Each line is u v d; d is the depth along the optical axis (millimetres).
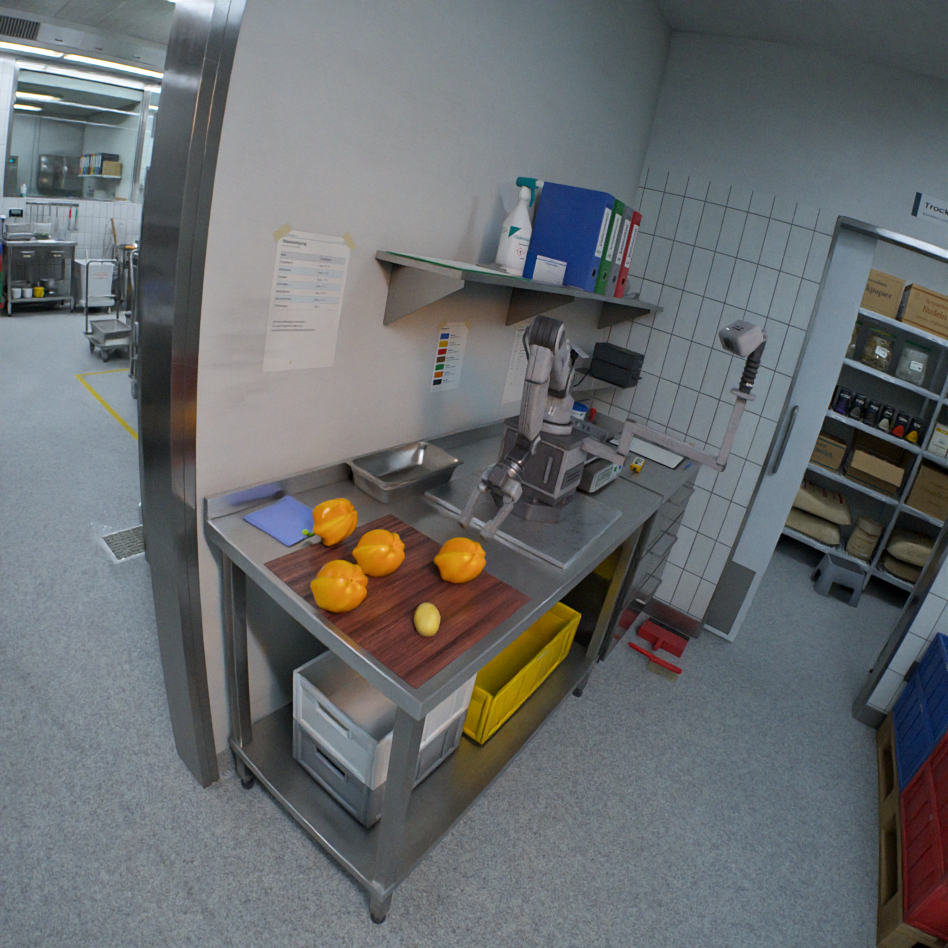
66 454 2781
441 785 1402
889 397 3691
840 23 1574
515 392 2134
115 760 1322
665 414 2587
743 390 1167
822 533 3756
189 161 809
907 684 2069
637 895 1362
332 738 1212
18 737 1236
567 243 1708
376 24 998
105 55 4680
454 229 1490
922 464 3283
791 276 2142
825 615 3177
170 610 1161
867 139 1833
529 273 1558
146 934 932
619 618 2083
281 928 1071
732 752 1977
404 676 845
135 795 1251
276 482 1228
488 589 1129
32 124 6545
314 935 1080
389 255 1256
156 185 885
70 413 3270
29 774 1155
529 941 1190
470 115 1356
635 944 1215
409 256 1216
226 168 879
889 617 3318
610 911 1304
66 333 4887
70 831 1073
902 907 1197
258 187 952
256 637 1382
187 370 966
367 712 1369
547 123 1656
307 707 1245
